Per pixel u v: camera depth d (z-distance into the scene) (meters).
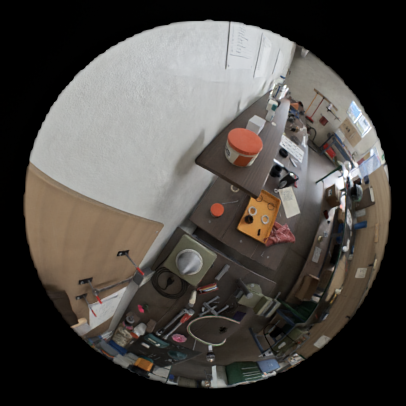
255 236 0.628
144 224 0.245
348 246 0.545
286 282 1.238
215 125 0.308
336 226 1.234
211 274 0.531
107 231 0.137
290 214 0.663
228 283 0.516
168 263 0.475
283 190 0.708
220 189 0.703
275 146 0.357
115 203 0.152
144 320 0.413
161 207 0.322
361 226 0.445
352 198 0.682
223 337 0.390
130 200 0.186
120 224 0.164
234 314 0.455
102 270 0.143
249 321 1.069
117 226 0.158
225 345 0.886
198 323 0.435
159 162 0.206
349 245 0.550
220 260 0.551
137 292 0.479
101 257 0.135
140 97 0.081
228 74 0.155
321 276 1.009
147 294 0.481
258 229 0.638
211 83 0.152
